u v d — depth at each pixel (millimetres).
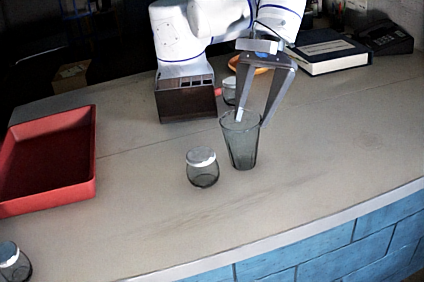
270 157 854
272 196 746
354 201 705
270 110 773
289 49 1304
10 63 4822
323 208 701
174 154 902
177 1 1068
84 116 1050
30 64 4729
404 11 1349
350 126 926
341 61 1198
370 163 795
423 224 1284
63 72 2756
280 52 769
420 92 1042
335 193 731
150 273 612
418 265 1507
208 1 831
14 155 964
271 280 1107
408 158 792
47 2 4713
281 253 1043
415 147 822
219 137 944
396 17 1412
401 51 1285
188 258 635
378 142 856
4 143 923
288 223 680
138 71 3921
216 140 934
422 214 1235
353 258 1211
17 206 739
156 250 656
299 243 1045
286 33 767
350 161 810
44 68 4472
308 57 1189
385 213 1126
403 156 801
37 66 4595
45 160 929
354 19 1719
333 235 1083
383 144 848
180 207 746
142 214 738
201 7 827
